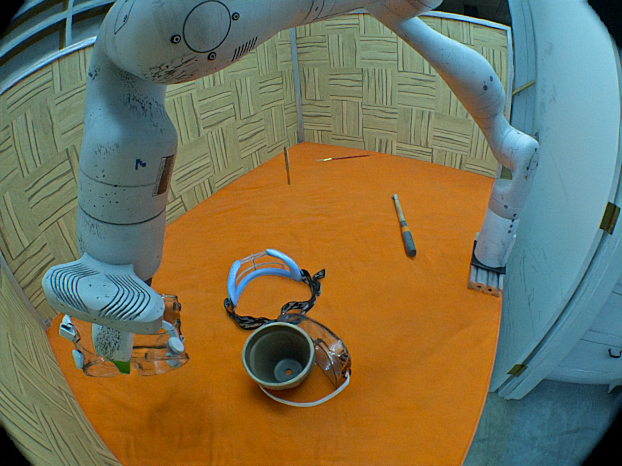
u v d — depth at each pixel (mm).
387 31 964
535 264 902
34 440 84
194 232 884
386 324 557
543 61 711
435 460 302
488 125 417
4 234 385
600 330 572
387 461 322
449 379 428
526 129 2306
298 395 445
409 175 1105
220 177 1103
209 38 102
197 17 89
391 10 261
